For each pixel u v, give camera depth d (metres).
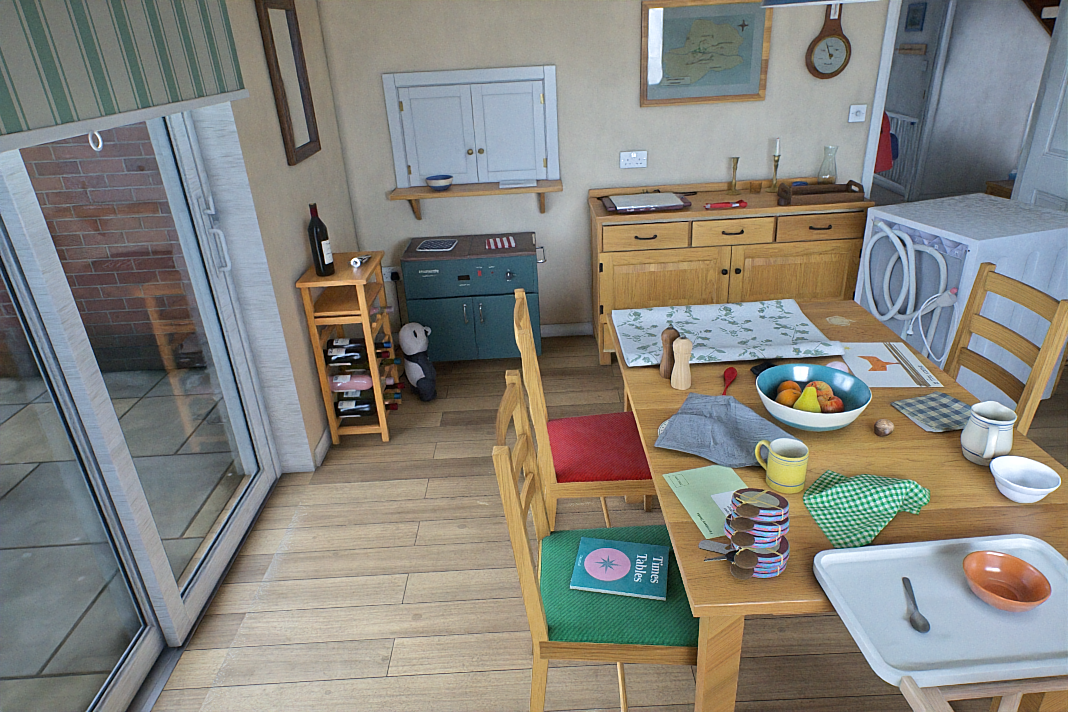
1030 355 2.029
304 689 1.977
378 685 1.976
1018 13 5.982
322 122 3.371
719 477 1.548
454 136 3.692
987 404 1.564
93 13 1.565
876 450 1.619
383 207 3.835
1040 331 2.926
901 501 1.427
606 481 2.083
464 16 3.440
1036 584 1.163
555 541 1.823
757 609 1.219
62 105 1.443
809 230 3.467
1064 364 3.182
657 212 3.428
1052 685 1.068
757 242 3.487
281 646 2.122
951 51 6.096
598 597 1.635
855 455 1.604
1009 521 1.376
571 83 3.583
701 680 1.446
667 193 3.643
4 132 1.281
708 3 3.424
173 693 1.990
